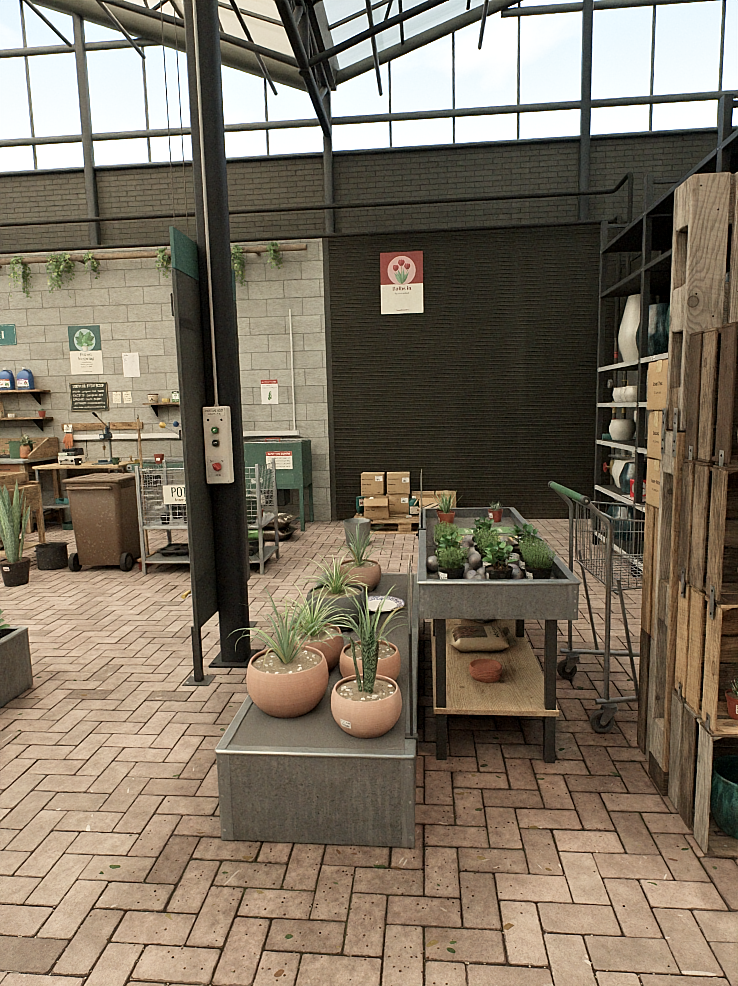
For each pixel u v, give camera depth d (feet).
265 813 6.627
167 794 7.567
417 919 5.628
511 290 23.936
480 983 4.994
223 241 10.435
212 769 8.070
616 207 23.504
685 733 6.743
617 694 9.870
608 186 23.430
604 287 19.124
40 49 24.515
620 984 4.958
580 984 4.964
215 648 12.187
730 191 6.429
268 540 22.090
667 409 7.101
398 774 6.429
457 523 12.387
